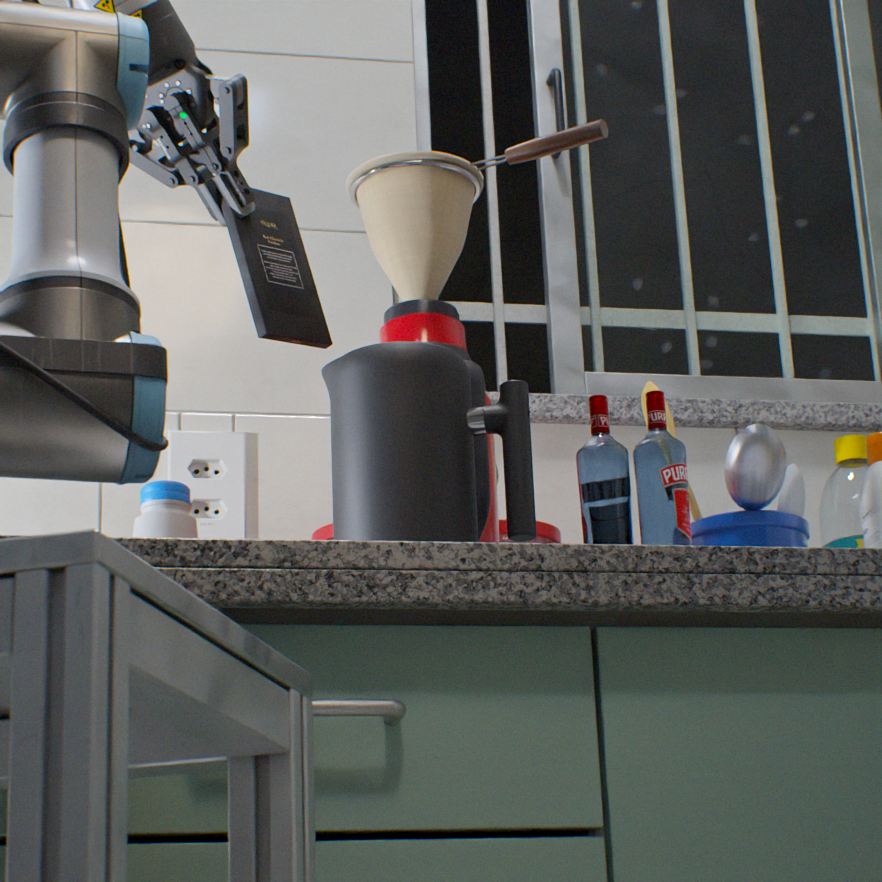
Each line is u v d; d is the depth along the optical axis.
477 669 1.342
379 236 1.683
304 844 1.145
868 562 1.379
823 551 1.375
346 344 1.989
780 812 1.351
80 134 1.226
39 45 1.241
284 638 1.323
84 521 1.876
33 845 0.855
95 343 1.147
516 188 3.457
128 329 1.176
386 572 1.308
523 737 1.333
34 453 1.138
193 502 1.906
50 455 1.141
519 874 1.301
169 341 1.953
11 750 0.871
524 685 1.345
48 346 1.137
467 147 3.465
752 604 1.352
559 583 1.329
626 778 1.337
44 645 0.885
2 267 1.944
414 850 1.293
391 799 1.301
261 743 1.109
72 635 0.882
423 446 1.406
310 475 1.935
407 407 1.413
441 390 1.427
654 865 1.321
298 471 1.934
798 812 1.353
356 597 1.298
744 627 1.391
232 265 1.993
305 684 1.176
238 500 1.905
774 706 1.375
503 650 1.350
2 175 1.977
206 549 1.289
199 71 1.514
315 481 1.934
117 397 1.141
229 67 2.067
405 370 1.423
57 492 1.880
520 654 1.352
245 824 1.132
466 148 3.464
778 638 1.393
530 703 1.341
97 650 0.879
